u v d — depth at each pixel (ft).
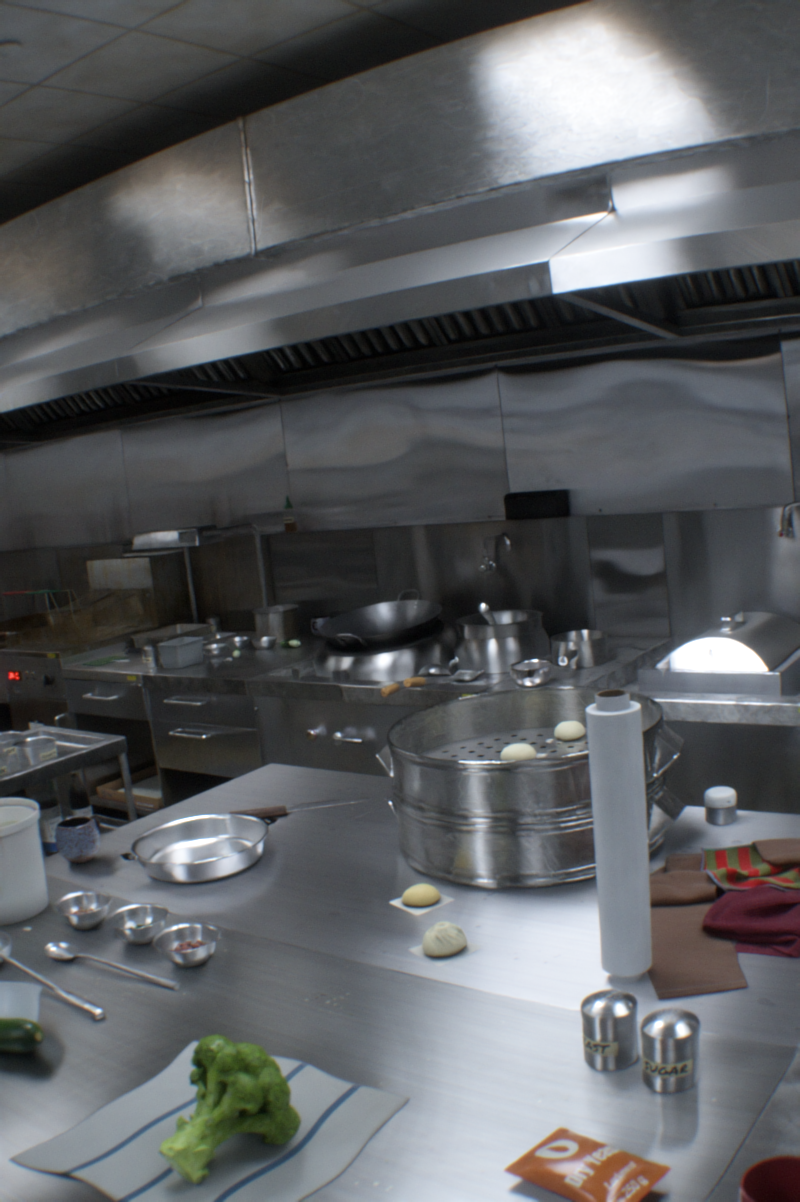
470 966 5.092
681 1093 3.767
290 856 6.869
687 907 5.385
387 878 6.339
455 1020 4.584
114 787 15.590
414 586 14.608
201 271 13.919
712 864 5.788
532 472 13.670
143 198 14.194
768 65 9.054
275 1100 3.587
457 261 10.810
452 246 11.736
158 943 5.403
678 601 12.405
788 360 11.454
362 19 11.872
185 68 12.755
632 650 12.051
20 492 20.260
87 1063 4.418
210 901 6.232
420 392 14.442
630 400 12.697
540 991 4.754
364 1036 4.525
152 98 13.712
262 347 11.655
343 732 12.191
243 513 16.767
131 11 10.608
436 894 5.891
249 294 13.724
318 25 11.910
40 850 6.291
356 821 7.424
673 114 9.739
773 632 10.549
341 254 12.803
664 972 4.734
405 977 5.052
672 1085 3.769
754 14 8.997
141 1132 3.856
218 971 5.293
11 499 20.488
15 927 6.005
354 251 12.683
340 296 11.237
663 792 6.303
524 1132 3.674
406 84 11.434
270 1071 3.653
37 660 15.457
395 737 6.879
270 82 13.805
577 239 9.897
